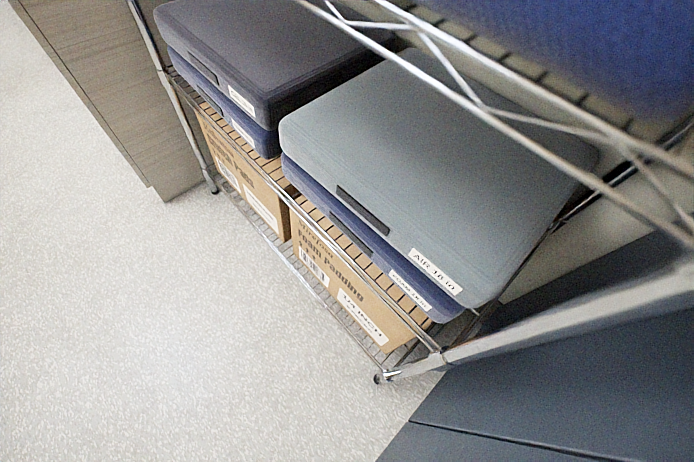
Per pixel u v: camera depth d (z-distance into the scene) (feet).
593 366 1.120
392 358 2.913
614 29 0.399
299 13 2.016
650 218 0.509
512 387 1.472
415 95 1.633
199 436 2.511
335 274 2.286
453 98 0.653
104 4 2.082
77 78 2.257
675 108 0.404
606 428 0.867
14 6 1.817
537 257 2.321
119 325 2.920
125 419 2.541
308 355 2.882
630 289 0.584
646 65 0.391
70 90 4.613
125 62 2.398
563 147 1.489
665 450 0.695
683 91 0.382
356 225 1.495
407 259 1.388
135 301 3.046
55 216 3.487
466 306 1.230
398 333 1.982
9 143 4.005
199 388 2.689
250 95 1.603
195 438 2.503
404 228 1.227
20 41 5.179
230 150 2.541
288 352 2.885
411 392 2.772
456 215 1.238
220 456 2.452
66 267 3.185
